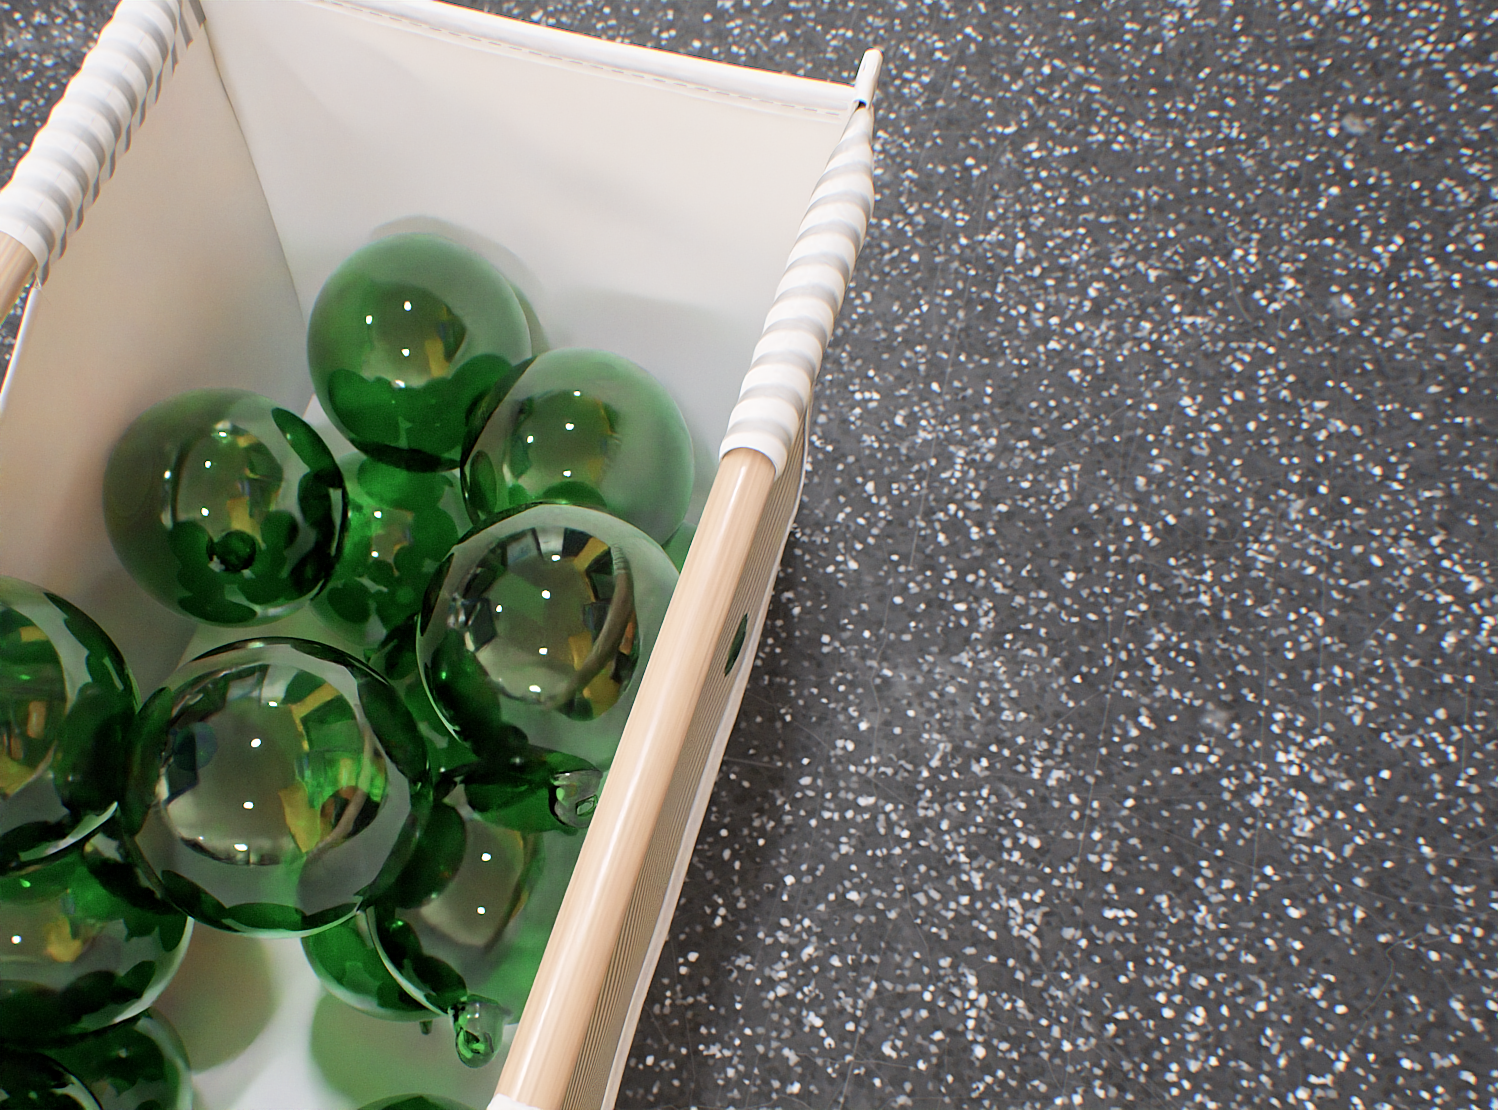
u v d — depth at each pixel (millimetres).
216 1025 445
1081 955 458
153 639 468
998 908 464
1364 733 486
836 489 527
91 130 323
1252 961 457
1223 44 606
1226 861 470
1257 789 479
